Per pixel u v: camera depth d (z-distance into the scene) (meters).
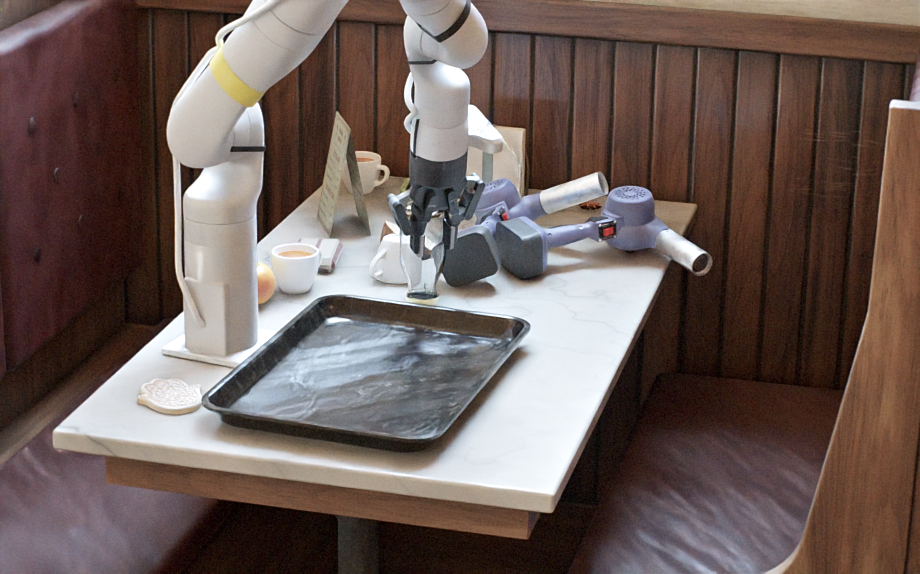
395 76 3.363
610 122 3.299
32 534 2.752
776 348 3.346
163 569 2.681
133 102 3.395
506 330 2.698
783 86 3.209
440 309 2.726
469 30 2.534
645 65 3.254
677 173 3.296
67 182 3.170
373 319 2.750
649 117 3.280
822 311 3.308
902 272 2.071
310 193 3.466
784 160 3.246
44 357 3.290
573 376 2.591
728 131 3.254
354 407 2.480
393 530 3.612
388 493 2.387
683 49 3.231
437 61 2.619
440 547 3.599
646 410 3.195
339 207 3.232
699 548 2.751
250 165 2.582
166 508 2.838
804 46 3.163
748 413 3.186
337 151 3.102
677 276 3.350
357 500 2.400
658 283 2.929
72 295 3.230
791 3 3.169
